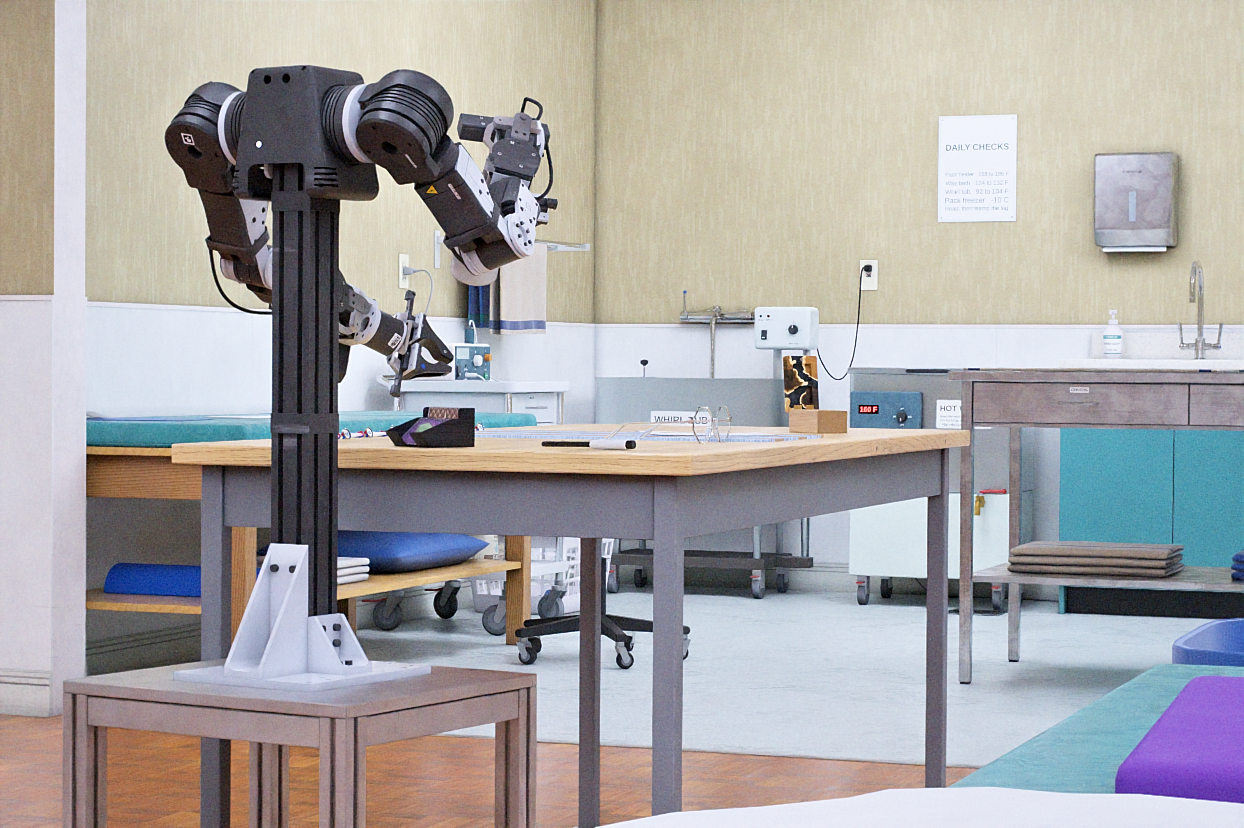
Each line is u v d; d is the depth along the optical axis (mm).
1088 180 10189
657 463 3468
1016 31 10277
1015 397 7438
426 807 5363
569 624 7993
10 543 6725
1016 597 8064
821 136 10553
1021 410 7432
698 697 7164
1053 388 7400
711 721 6685
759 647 8440
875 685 7461
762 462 3727
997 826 762
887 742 6335
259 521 3713
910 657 8183
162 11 7729
